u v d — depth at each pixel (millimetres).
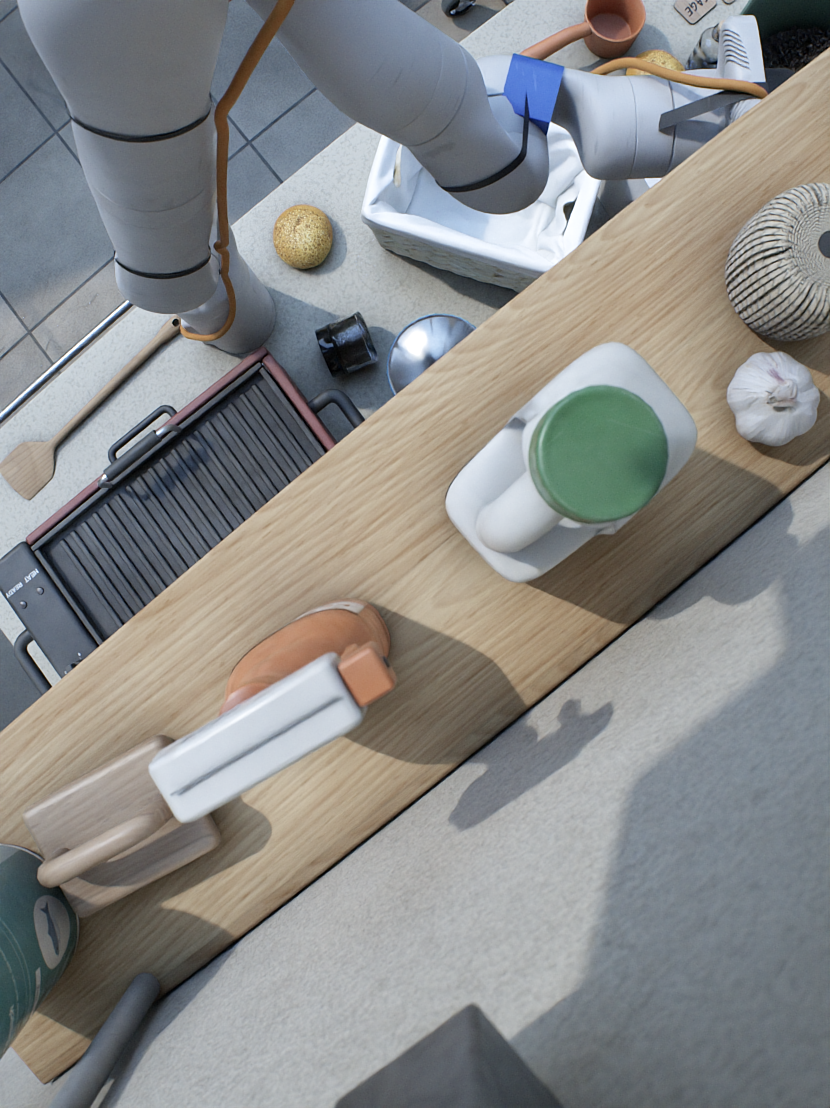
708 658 364
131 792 476
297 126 1874
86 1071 409
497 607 497
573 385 332
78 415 1032
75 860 439
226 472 949
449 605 498
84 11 313
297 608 500
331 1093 263
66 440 1045
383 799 502
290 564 499
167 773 281
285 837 505
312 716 275
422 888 371
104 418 1043
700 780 274
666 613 472
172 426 914
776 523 465
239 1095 309
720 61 538
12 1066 656
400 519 497
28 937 445
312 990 355
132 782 476
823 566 356
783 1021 159
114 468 903
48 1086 519
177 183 502
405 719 500
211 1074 348
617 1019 197
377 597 499
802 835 208
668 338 489
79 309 1901
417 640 499
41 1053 514
